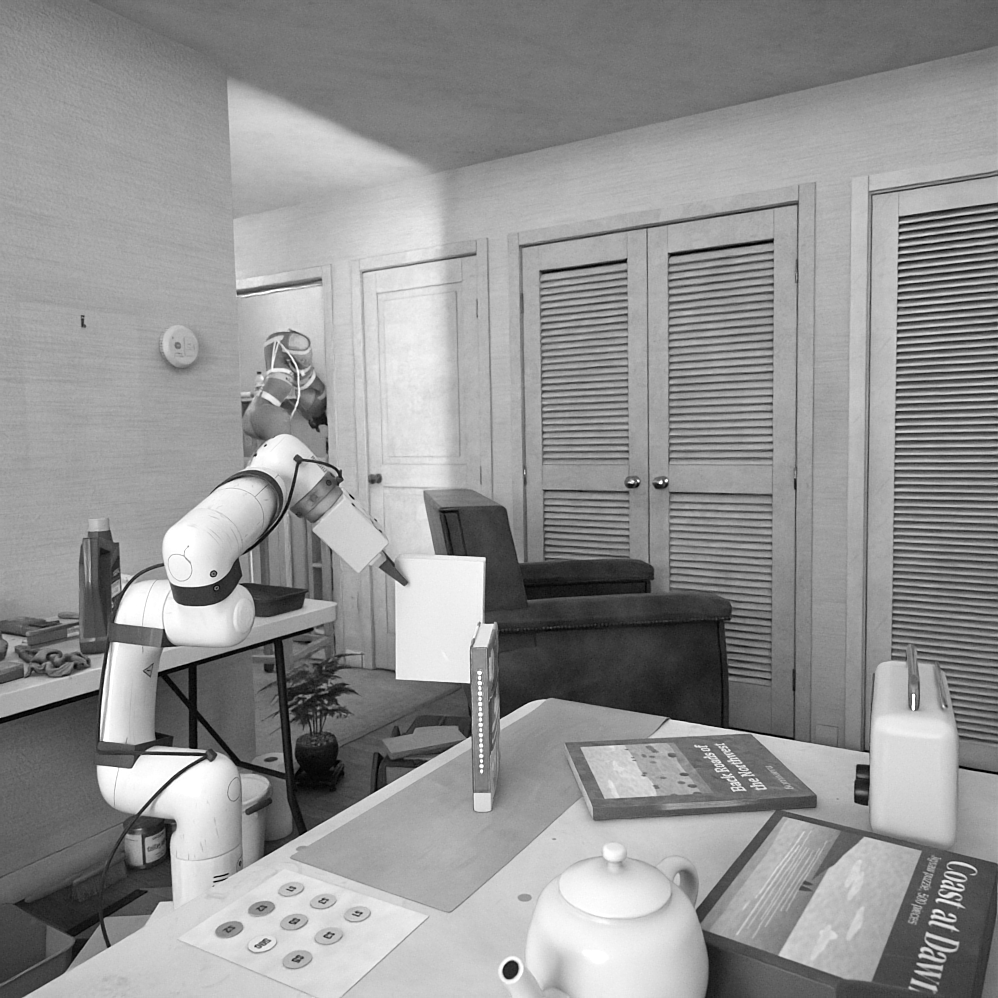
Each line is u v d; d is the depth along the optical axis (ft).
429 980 2.313
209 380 8.752
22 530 7.116
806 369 9.988
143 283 8.058
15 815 7.120
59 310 7.350
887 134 9.383
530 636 8.121
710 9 7.895
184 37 8.236
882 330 9.565
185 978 2.343
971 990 1.990
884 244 9.486
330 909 2.666
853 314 9.666
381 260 13.253
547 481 12.031
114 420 7.828
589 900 1.985
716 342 10.604
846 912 2.318
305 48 8.519
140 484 8.080
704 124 10.451
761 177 10.137
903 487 9.606
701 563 10.965
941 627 9.510
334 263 13.835
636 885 2.013
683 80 9.478
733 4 7.811
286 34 8.217
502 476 12.420
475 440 12.633
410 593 3.921
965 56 8.934
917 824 2.875
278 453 3.618
